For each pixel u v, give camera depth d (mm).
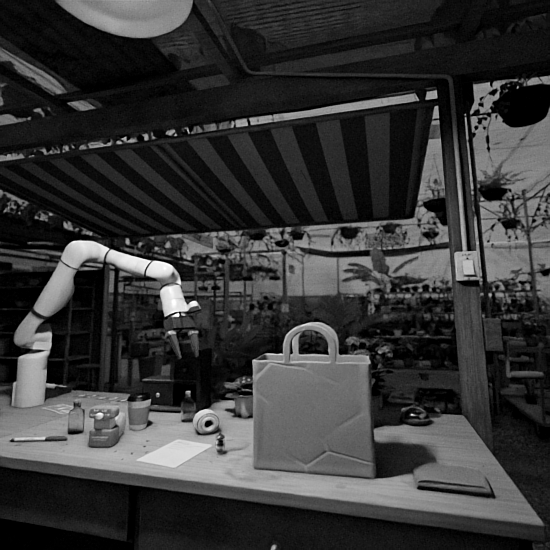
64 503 854
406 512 649
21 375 1346
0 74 1606
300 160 1885
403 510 650
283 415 809
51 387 1495
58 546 1150
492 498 677
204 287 7091
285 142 1753
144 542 790
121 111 1744
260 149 1814
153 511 794
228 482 746
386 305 8694
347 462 770
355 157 1849
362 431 772
